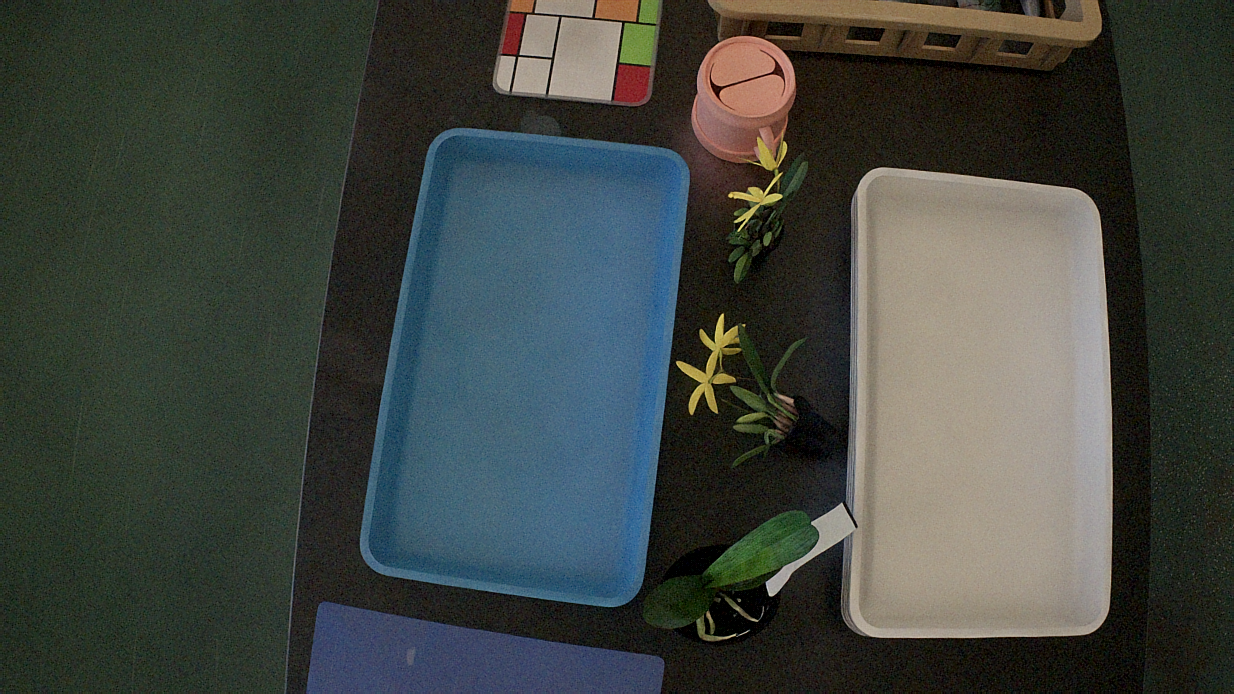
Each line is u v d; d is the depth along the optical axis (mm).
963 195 947
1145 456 933
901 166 1007
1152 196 1909
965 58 1020
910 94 1027
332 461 941
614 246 986
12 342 1855
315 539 923
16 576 1741
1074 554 880
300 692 889
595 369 958
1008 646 892
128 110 1975
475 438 943
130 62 2004
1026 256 950
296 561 918
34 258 1899
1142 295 973
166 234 1905
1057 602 870
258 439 1807
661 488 933
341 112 1961
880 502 896
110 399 1826
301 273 1881
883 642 896
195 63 1998
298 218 1908
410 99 1029
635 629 903
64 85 1997
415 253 952
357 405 954
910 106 1024
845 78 1031
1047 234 956
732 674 892
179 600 1735
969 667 889
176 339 1853
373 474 903
